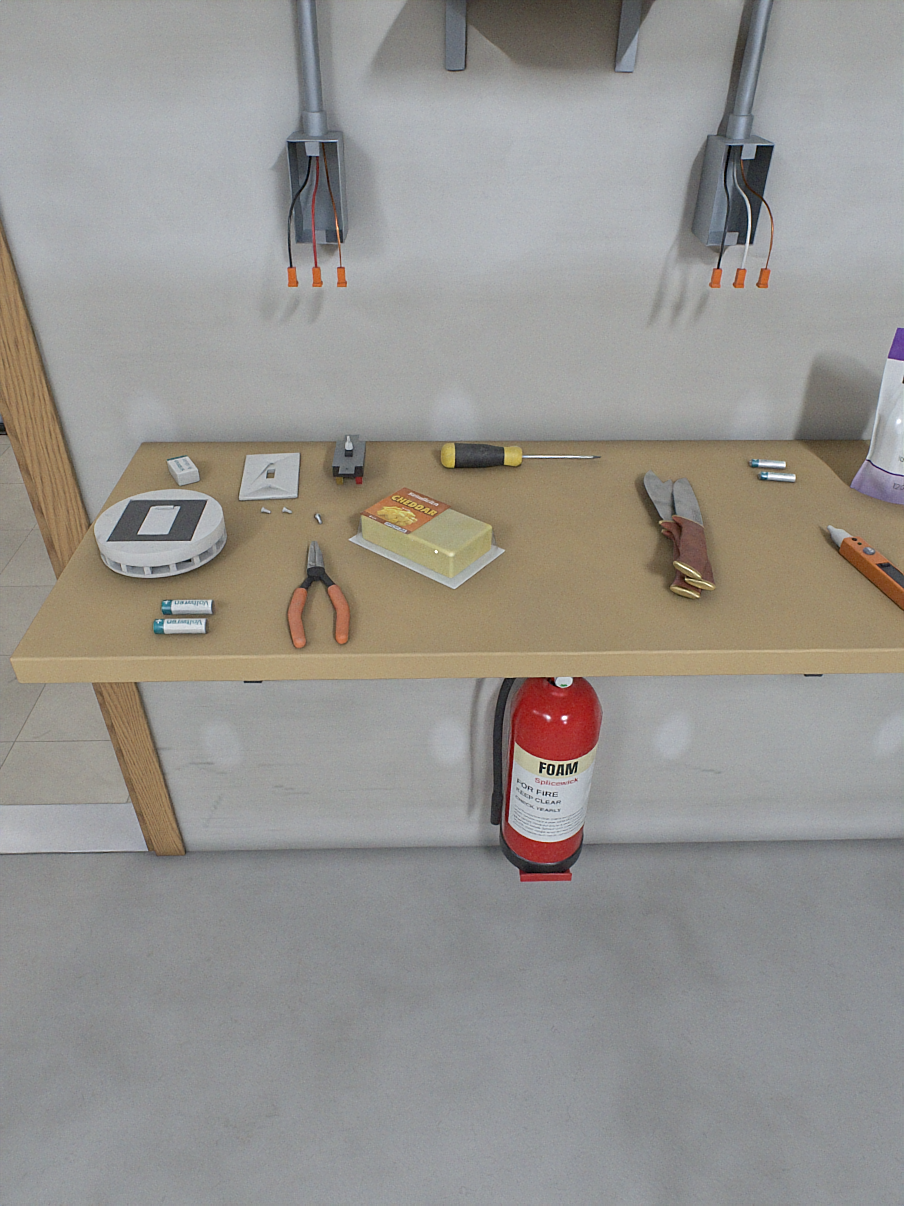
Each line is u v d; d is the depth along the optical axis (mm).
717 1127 1256
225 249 971
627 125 906
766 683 1417
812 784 1580
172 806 1555
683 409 1109
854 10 850
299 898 1563
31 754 1846
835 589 854
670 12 846
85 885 1580
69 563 876
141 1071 1311
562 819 1356
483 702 1424
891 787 1592
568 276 1001
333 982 1432
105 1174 1197
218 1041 1350
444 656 766
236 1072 1311
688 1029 1374
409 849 1654
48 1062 1320
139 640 775
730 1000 1414
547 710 1242
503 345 1050
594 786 1565
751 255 993
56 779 1789
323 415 1099
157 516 881
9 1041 1346
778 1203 1178
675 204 956
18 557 2478
